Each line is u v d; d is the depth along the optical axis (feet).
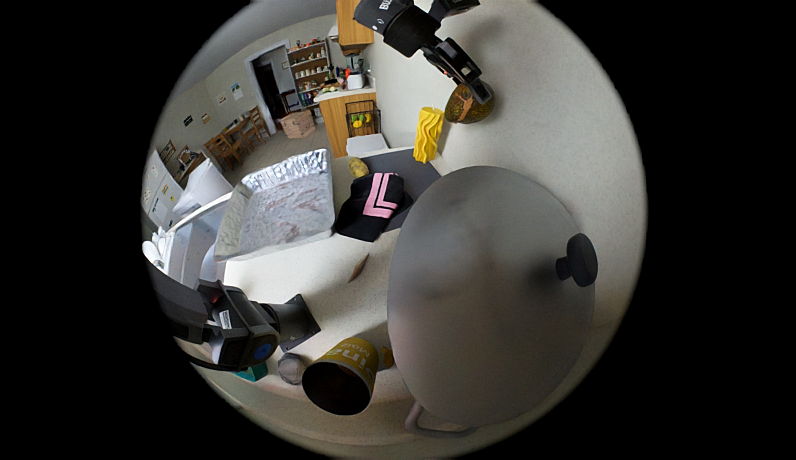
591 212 0.262
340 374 0.422
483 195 0.310
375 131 4.688
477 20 0.326
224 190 3.117
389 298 0.218
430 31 0.283
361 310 0.671
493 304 0.172
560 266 0.170
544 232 0.233
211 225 1.101
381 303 0.697
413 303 0.205
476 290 0.191
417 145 1.223
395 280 0.233
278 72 8.086
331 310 0.659
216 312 0.188
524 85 0.396
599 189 0.209
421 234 0.274
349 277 0.771
